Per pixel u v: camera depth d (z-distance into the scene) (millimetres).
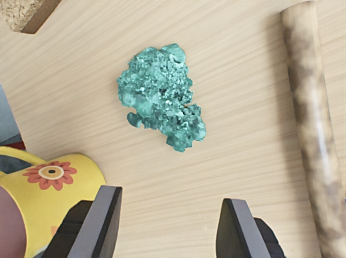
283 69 230
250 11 235
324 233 216
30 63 381
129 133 321
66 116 367
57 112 373
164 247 323
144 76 259
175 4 266
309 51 201
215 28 251
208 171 279
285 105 233
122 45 304
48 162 329
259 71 239
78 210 88
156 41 283
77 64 341
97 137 346
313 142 208
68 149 376
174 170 299
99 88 331
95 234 74
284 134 238
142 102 261
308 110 206
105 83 325
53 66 362
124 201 342
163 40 279
